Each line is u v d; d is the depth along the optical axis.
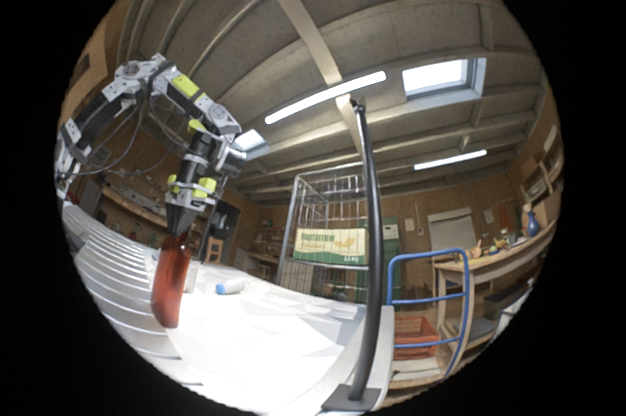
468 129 1.390
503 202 1.521
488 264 0.396
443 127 1.649
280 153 2.748
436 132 1.682
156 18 0.656
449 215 2.153
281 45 1.201
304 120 2.030
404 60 1.076
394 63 1.123
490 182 1.924
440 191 2.630
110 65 0.648
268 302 0.389
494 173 1.905
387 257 2.107
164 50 1.029
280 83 1.582
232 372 0.059
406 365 0.266
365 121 0.265
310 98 1.483
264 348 0.139
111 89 0.102
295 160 2.880
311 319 0.301
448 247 1.914
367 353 0.070
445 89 1.291
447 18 0.601
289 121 2.076
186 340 0.083
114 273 0.099
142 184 2.069
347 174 2.820
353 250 0.807
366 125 0.258
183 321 0.127
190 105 0.258
